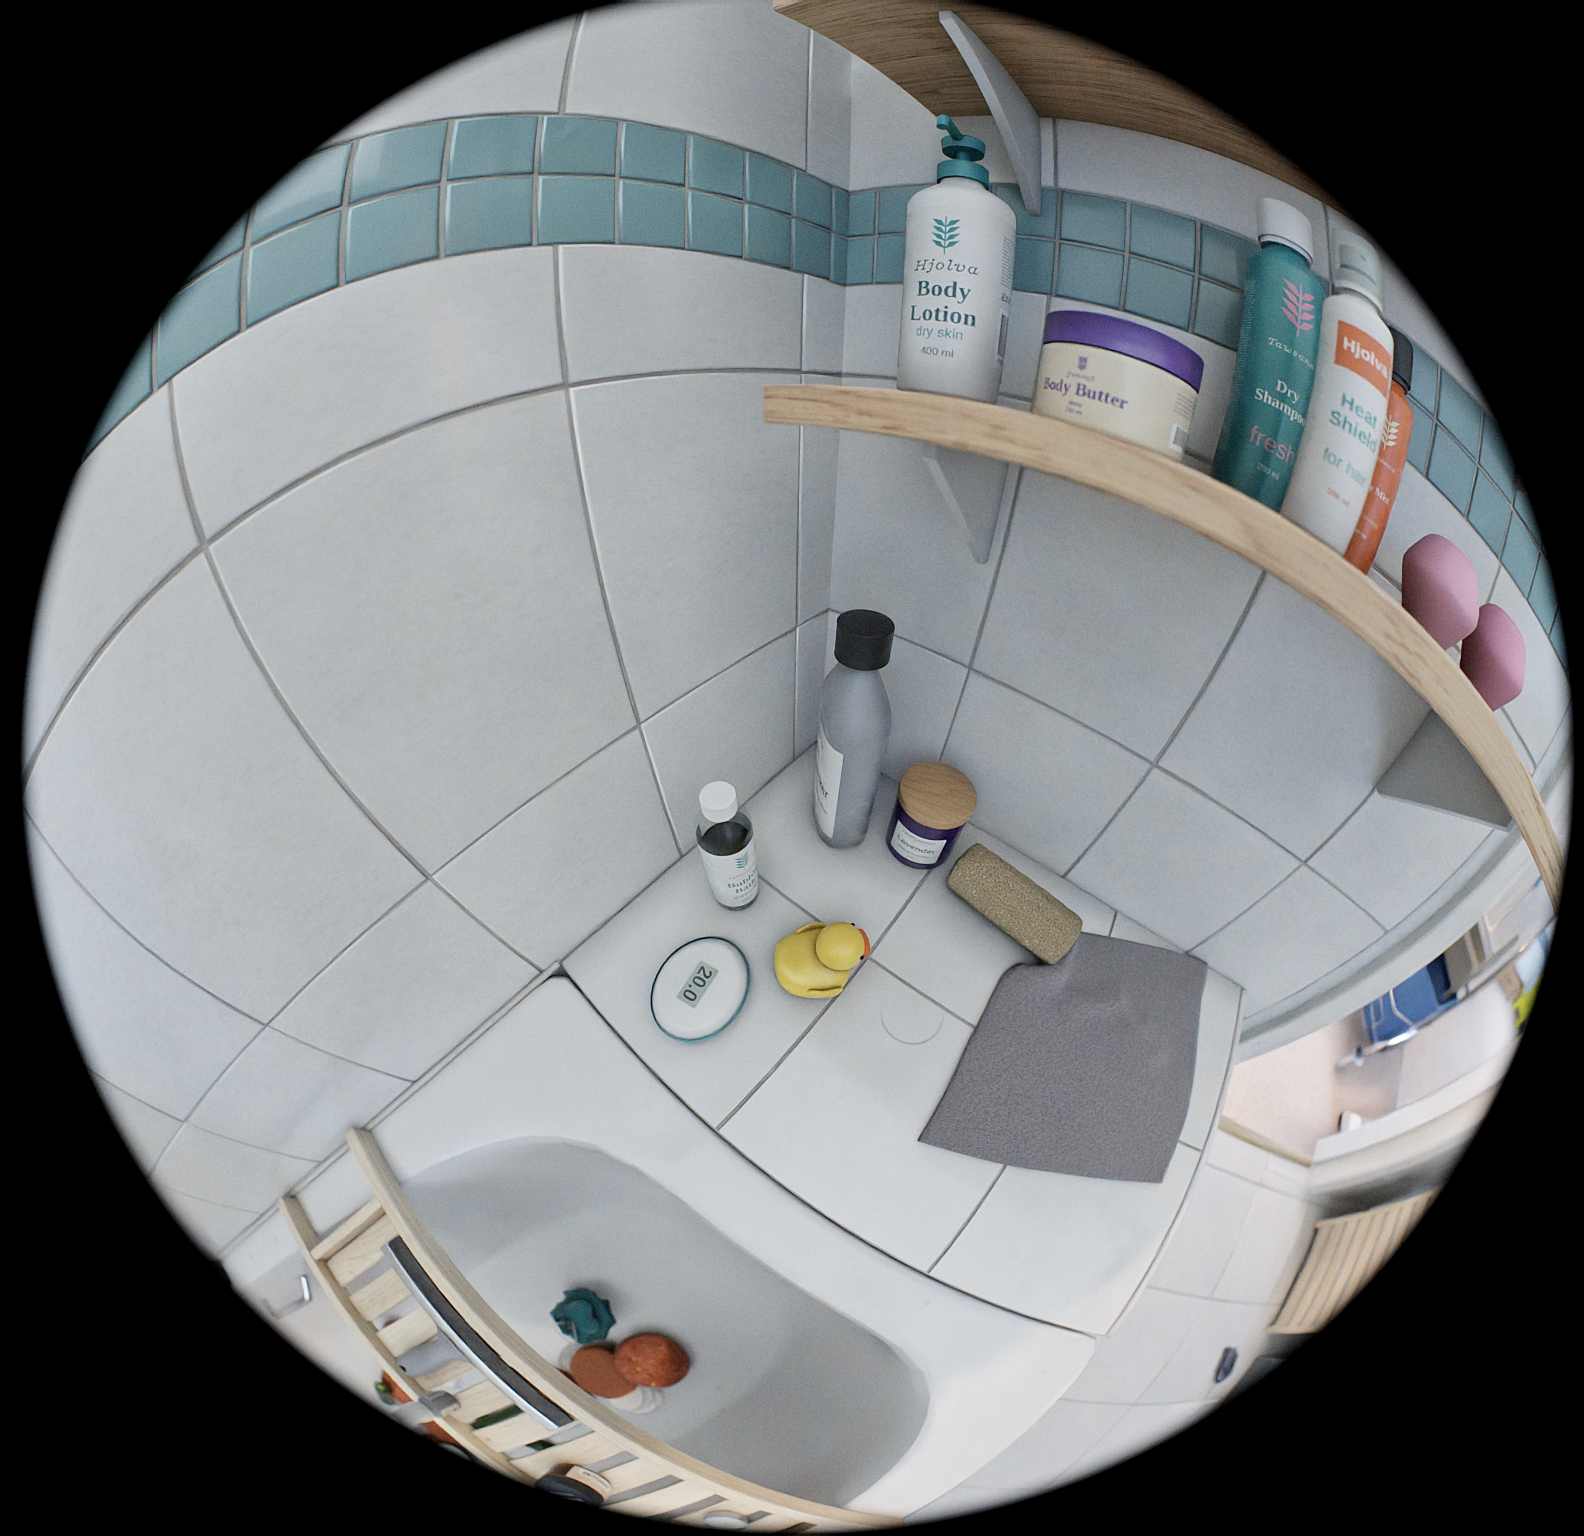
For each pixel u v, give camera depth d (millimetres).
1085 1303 141
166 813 70
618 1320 297
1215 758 285
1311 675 192
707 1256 407
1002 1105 304
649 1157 276
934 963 411
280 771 135
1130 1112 275
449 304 96
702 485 281
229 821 110
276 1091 131
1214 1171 455
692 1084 327
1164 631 272
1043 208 122
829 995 363
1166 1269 313
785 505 356
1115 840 401
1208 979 360
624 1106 306
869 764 405
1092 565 286
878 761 408
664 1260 397
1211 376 141
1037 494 283
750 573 368
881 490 367
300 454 85
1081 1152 258
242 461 60
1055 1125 282
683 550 301
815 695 570
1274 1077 564
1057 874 482
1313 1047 568
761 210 159
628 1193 465
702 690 395
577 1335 229
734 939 429
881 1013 377
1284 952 285
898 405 154
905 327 185
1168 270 106
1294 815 241
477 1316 106
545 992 373
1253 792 268
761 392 268
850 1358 215
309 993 168
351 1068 205
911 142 116
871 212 186
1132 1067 305
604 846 385
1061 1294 157
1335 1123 355
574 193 88
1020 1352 117
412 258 64
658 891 463
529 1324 244
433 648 192
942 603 399
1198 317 118
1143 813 363
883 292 239
